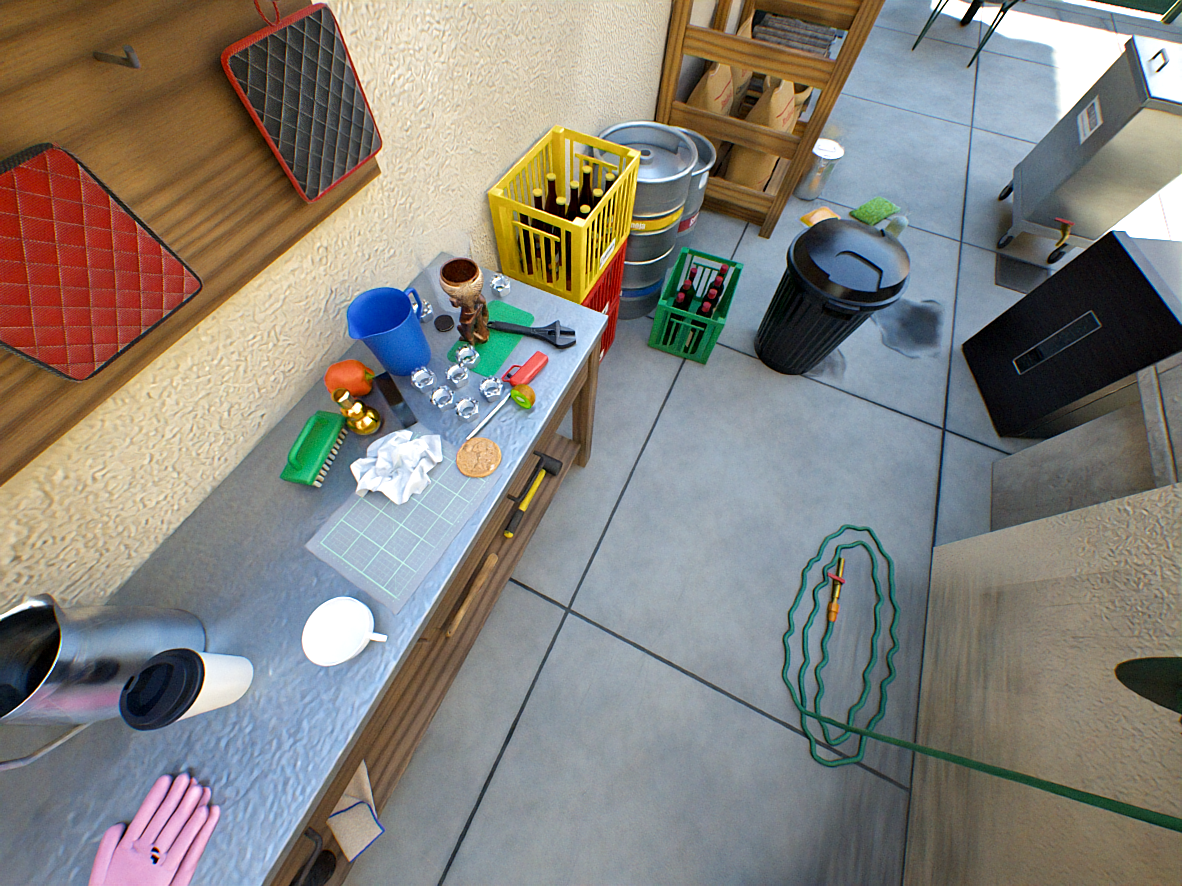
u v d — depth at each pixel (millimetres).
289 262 747
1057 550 1184
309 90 608
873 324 2179
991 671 1217
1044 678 1077
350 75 654
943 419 1926
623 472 1753
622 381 1963
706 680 1417
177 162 539
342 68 639
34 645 561
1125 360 1457
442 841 1210
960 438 1883
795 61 1800
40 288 449
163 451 684
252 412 800
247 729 621
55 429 536
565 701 1376
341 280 861
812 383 1994
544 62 1179
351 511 772
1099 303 1547
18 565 575
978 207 2664
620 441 1819
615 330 2103
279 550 739
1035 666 1110
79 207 451
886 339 2135
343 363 845
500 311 1007
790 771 1311
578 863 1198
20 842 557
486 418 857
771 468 1784
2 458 503
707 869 1201
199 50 515
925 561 1625
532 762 1300
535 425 870
